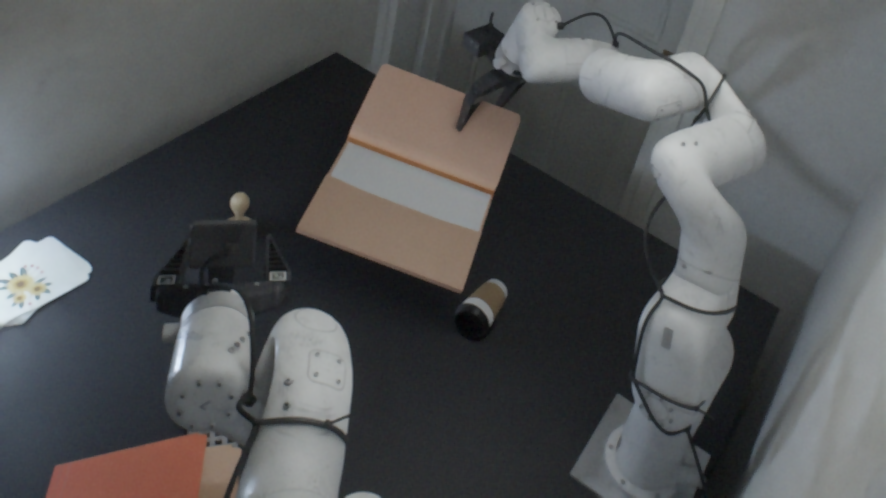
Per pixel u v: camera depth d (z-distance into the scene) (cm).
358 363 134.2
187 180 160.2
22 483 108.5
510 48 141.8
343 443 72.0
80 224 145.9
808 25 166.8
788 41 170.1
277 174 166.8
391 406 129.0
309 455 69.0
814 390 99.9
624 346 148.6
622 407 136.7
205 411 76.4
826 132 172.1
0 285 132.0
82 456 112.9
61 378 121.6
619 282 161.6
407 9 232.7
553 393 137.2
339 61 204.7
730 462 173.2
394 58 238.4
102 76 154.2
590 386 139.9
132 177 157.8
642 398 107.4
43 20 138.3
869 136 167.6
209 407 76.4
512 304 151.3
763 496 98.4
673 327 102.2
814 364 112.8
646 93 110.8
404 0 229.2
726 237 103.5
